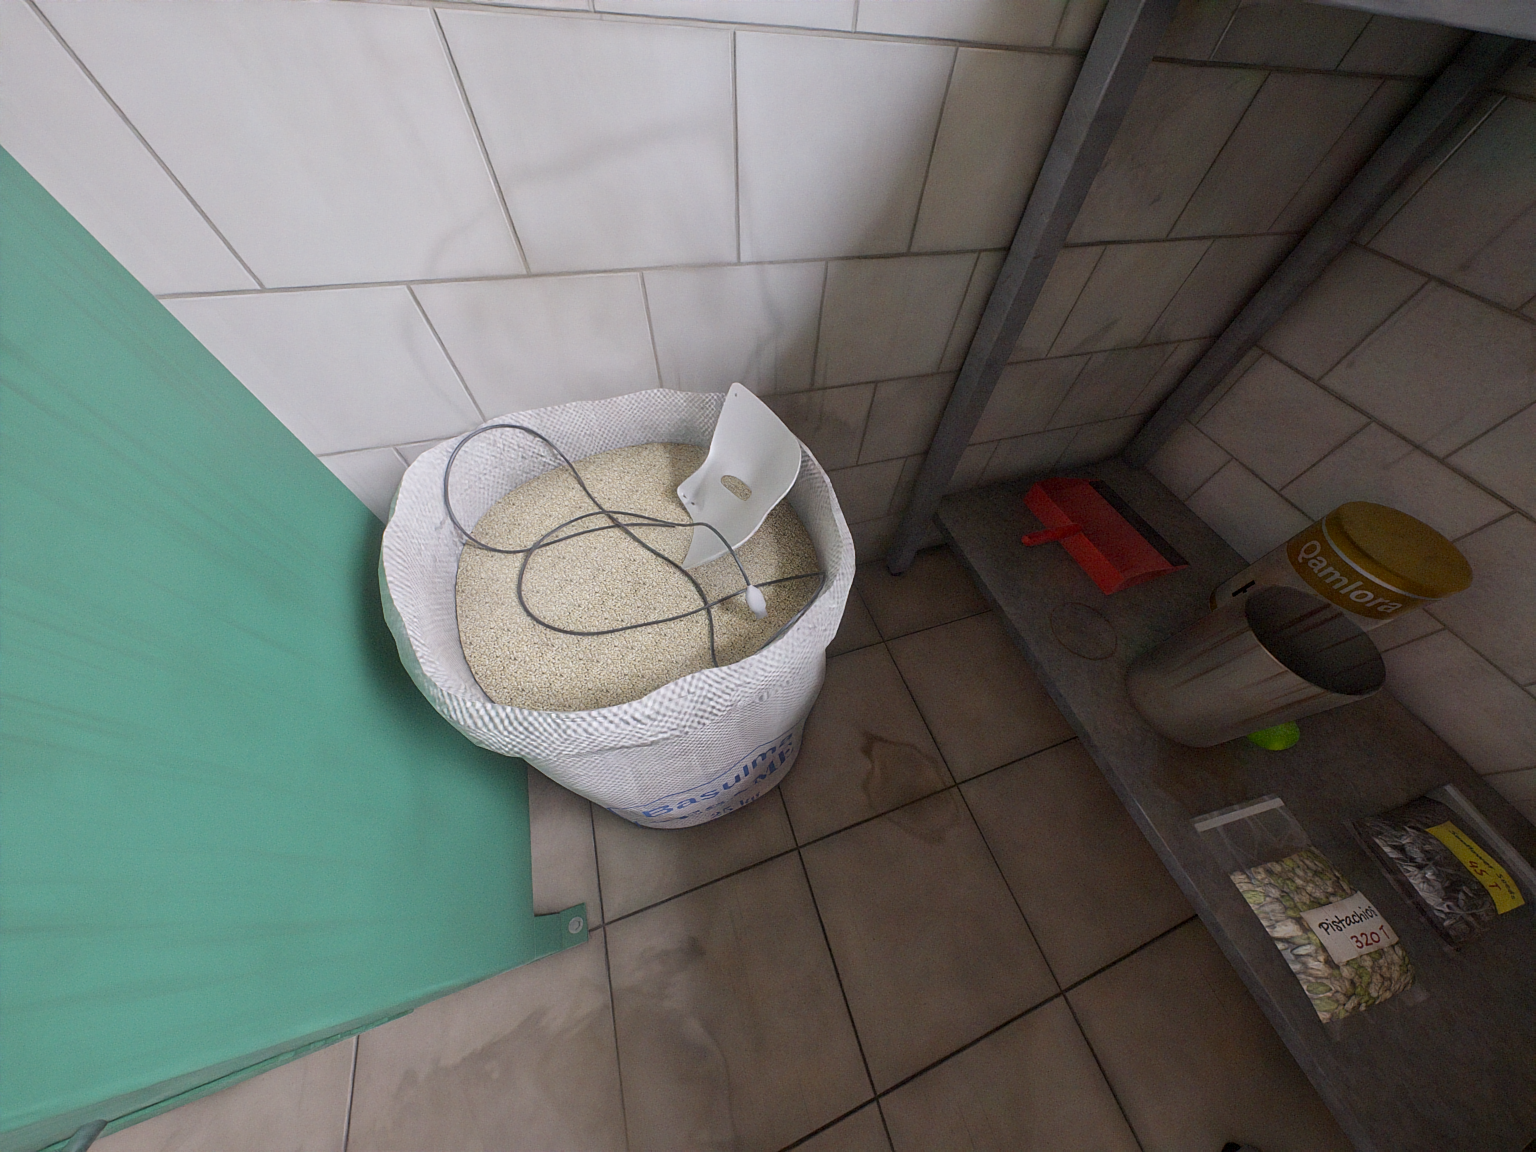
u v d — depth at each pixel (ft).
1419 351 2.078
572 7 0.993
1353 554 1.937
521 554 1.409
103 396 0.790
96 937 0.616
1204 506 3.043
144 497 0.813
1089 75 1.330
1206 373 2.663
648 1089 1.820
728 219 1.397
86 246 0.824
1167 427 2.931
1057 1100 1.899
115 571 0.742
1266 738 2.020
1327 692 1.555
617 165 1.218
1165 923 2.280
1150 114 1.554
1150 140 1.624
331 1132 1.694
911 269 1.713
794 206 1.426
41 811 0.596
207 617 0.867
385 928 1.090
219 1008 0.730
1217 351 2.589
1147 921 2.278
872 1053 1.932
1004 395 2.432
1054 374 2.430
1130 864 2.415
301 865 0.925
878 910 2.213
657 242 1.384
